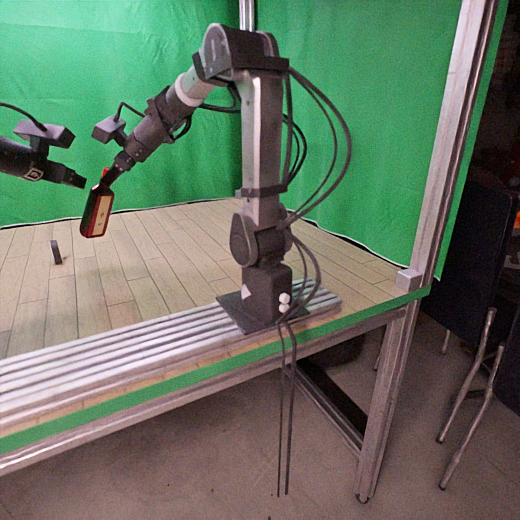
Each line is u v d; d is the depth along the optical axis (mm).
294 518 1064
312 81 990
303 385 1292
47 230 1076
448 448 1282
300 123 1118
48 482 1164
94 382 452
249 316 576
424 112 703
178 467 1217
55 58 999
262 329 553
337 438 1325
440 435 1293
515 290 2385
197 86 556
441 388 1558
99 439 1317
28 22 945
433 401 1489
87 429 481
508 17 2836
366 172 898
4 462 435
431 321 2045
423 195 752
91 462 1231
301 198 1173
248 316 578
